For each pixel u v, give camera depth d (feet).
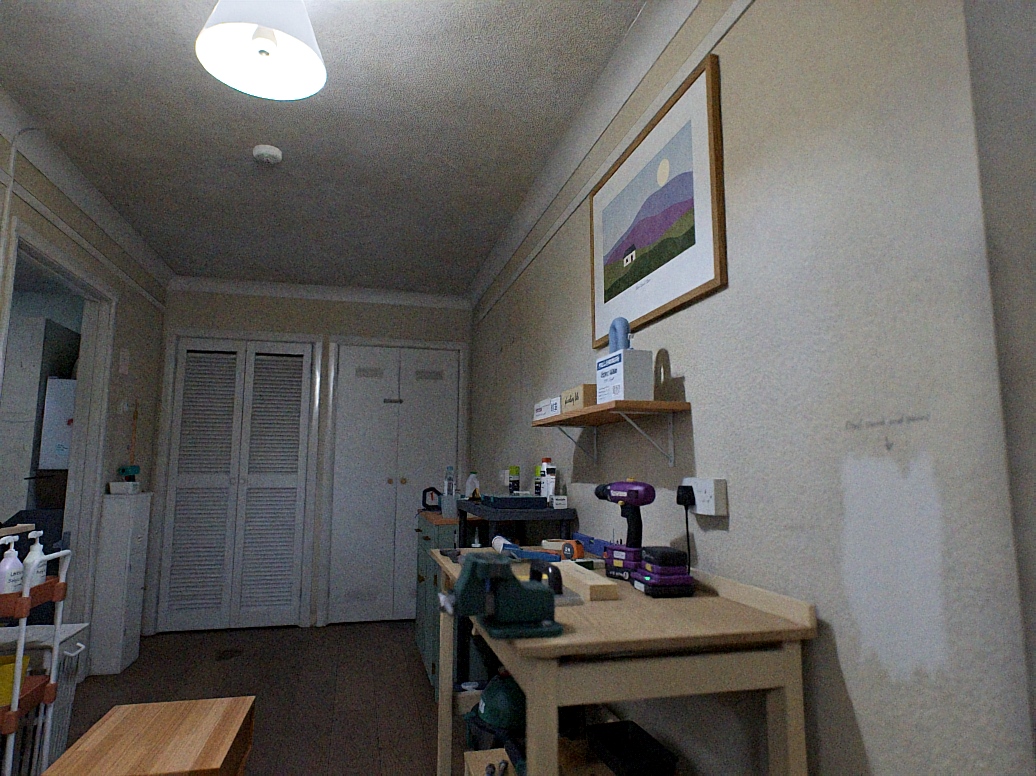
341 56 6.800
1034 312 2.967
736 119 4.980
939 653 3.099
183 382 14.591
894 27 3.506
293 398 15.147
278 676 11.108
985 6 3.140
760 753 4.407
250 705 6.332
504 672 6.610
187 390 14.622
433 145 8.669
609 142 7.584
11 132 8.069
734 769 4.694
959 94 3.104
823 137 4.021
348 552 15.005
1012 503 2.795
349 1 5.996
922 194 3.290
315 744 8.391
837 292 3.853
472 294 15.885
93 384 11.314
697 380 5.410
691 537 5.412
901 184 3.421
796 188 4.255
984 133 3.031
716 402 5.111
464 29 6.372
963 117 3.079
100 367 11.375
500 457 12.696
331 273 14.419
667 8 5.969
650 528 6.166
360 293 15.742
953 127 3.130
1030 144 3.097
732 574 4.809
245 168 9.363
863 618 3.566
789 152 4.340
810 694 3.952
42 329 14.367
